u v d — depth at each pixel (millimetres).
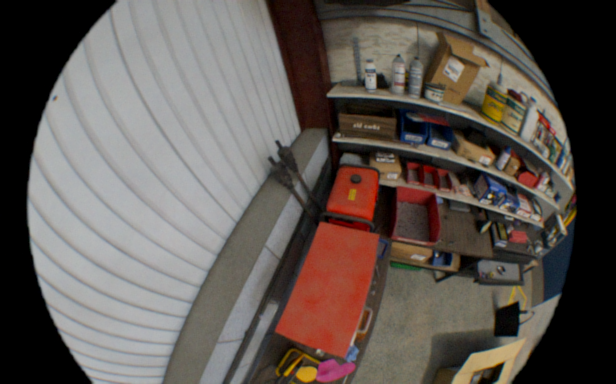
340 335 425
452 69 362
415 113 729
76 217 117
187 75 328
